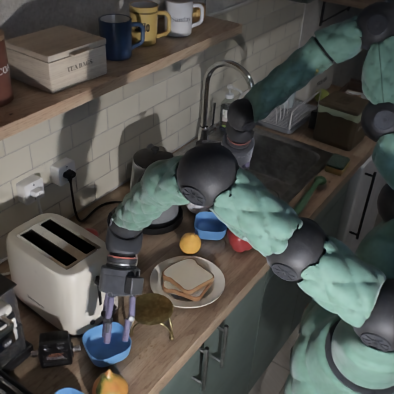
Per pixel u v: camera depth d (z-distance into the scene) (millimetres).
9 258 1280
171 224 1621
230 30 1612
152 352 1238
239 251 1528
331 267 827
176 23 1498
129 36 1331
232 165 811
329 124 2070
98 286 1220
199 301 1358
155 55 1395
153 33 1436
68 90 1187
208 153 805
